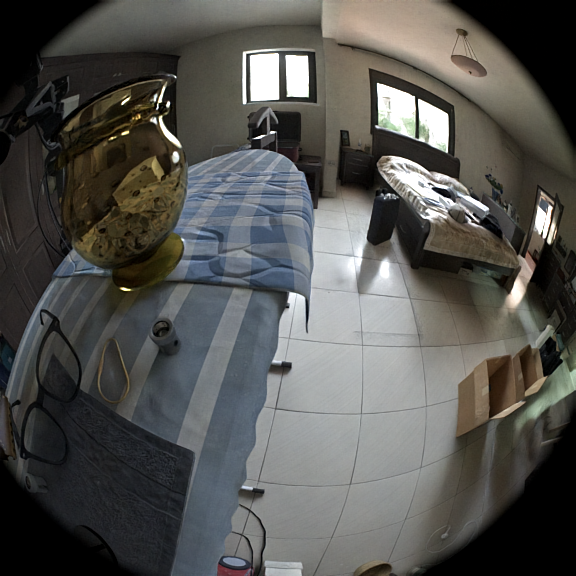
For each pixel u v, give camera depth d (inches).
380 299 54.19
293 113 82.07
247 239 9.26
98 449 2.36
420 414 29.81
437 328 45.46
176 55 49.02
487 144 60.84
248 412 4.37
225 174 17.02
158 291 7.12
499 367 24.71
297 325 49.27
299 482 23.37
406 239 70.71
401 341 44.23
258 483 23.33
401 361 40.38
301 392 37.60
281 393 37.57
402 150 99.23
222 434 3.85
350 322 49.34
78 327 5.58
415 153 97.18
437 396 31.70
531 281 53.57
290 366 40.95
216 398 4.54
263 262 8.05
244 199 12.52
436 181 88.49
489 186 85.97
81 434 2.43
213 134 94.97
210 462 3.25
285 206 11.54
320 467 25.57
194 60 58.01
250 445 3.90
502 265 45.85
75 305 6.39
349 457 26.38
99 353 4.99
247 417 4.28
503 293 51.46
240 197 12.78
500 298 49.67
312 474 24.55
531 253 84.82
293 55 59.01
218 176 16.70
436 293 54.78
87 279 7.65
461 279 59.18
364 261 65.85
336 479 23.00
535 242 71.75
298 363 42.31
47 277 35.89
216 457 3.37
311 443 29.63
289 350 44.61
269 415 34.24
